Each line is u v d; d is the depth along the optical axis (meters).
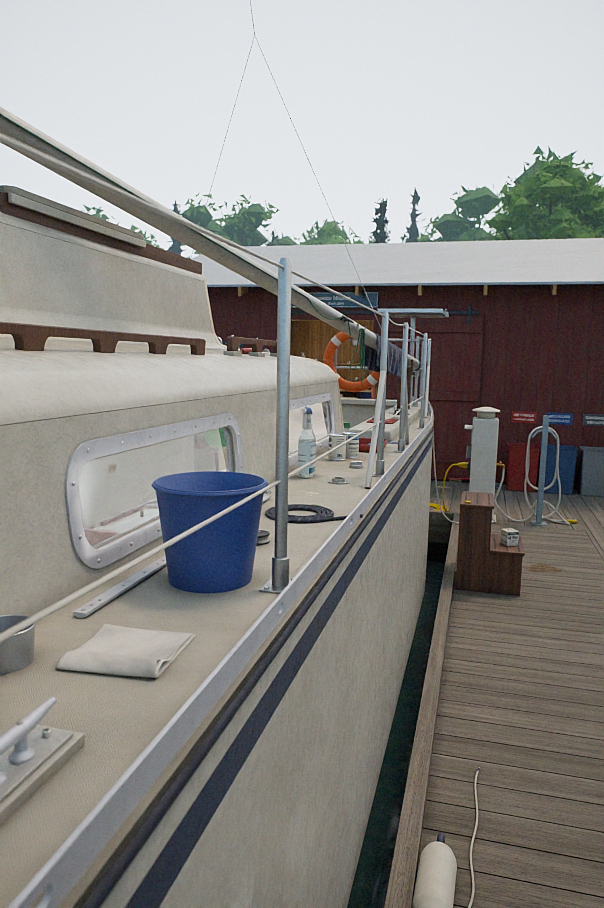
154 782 0.679
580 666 3.365
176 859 0.717
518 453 7.851
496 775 2.463
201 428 1.766
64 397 1.220
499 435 8.282
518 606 4.177
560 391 8.033
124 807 0.621
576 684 3.175
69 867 0.537
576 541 5.736
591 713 2.914
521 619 3.966
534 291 7.958
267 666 0.986
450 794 2.349
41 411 1.139
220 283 8.697
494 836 2.145
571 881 1.965
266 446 2.297
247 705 0.926
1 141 0.497
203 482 1.376
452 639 3.660
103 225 2.525
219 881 0.853
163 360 1.832
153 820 0.647
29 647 0.924
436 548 6.689
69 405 1.220
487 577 4.398
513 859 2.048
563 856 2.064
